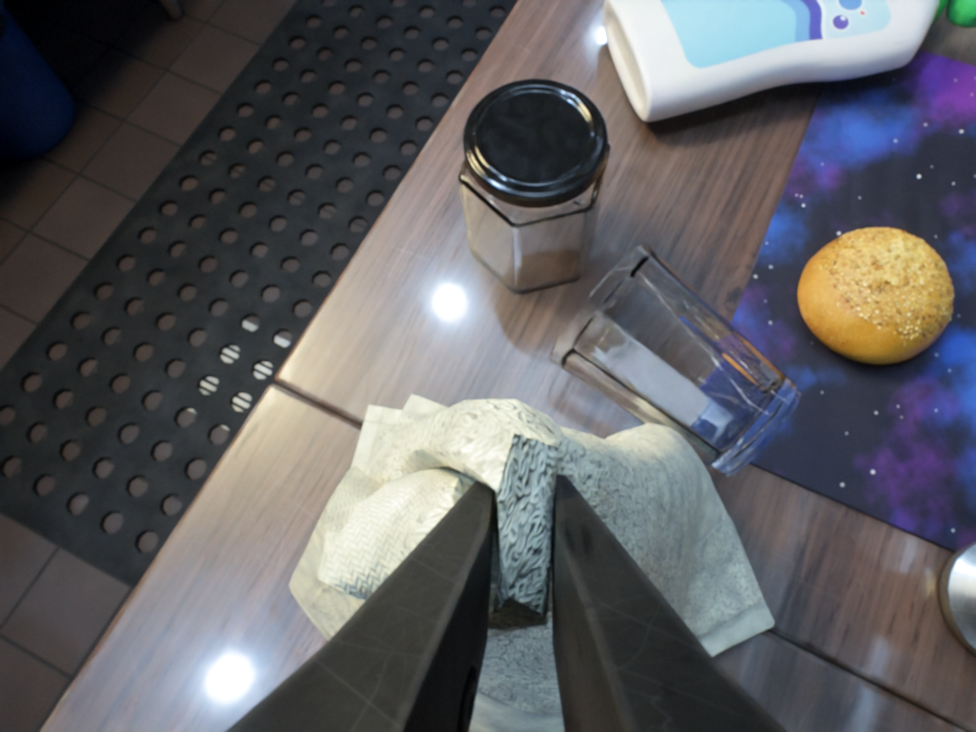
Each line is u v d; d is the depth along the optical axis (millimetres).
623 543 117
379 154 1508
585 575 72
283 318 1372
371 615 65
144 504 1247
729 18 400
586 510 86
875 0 399
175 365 1351
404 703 55
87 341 1361
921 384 362
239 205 1467
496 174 304
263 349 1349
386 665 59
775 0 404
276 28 1648
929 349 369
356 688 57
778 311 378
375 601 68
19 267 1433
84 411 1310
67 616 1191
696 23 400
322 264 1414
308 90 1573
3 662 1168
